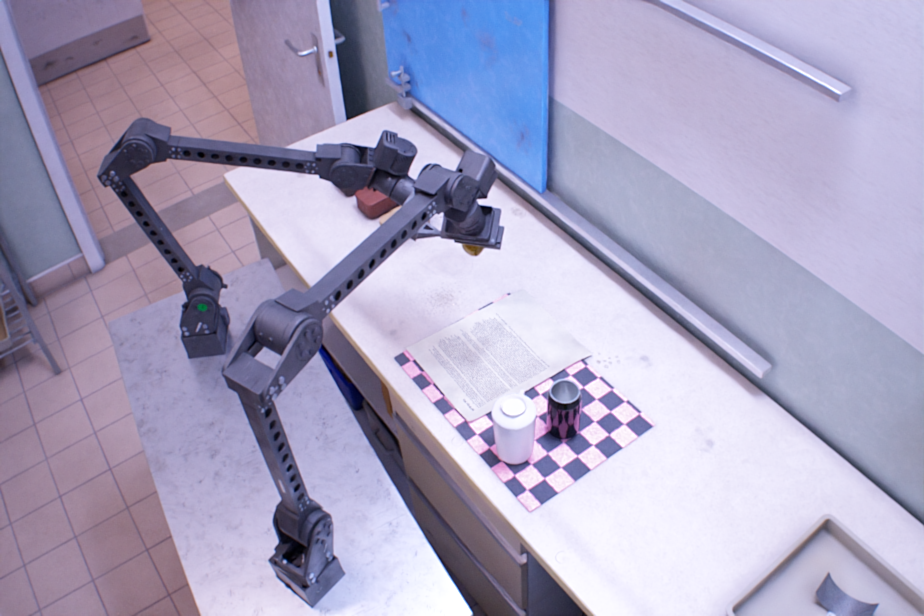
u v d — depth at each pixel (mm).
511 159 2050
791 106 1302
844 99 1176
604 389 1681
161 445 1564
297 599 1339
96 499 2439
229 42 4725
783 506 1478
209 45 4709
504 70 1893
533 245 2007
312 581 1286
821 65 1214
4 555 2252
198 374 1704
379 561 1401
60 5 4260
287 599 1338
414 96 2337
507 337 1783
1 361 2854
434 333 1795
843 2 1126
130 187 1447
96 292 3145
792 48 1245
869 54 1131
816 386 1549
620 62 1603
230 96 4250
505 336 1785
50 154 2815
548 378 1699
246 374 1033
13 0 4038
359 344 1769
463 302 1864
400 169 1515
